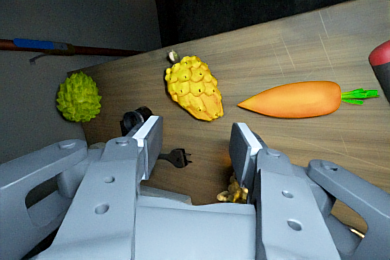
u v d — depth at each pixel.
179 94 0.244
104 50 0.676
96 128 0.538
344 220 0.240
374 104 0.191
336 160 0.225
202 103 0.248
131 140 0.073
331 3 0.803
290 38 0.214
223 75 0.273
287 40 0.216
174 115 0.351
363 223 0.229
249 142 0.082
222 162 0.321
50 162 0.055
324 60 0.203
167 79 0.250
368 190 0.053
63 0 0.687
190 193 0.392
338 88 0.181
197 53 0.286
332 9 0.187
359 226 0.232
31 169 0.051
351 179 0.058
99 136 0.542
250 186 0.075
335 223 0.065
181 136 0.357
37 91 0.640
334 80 0.203
